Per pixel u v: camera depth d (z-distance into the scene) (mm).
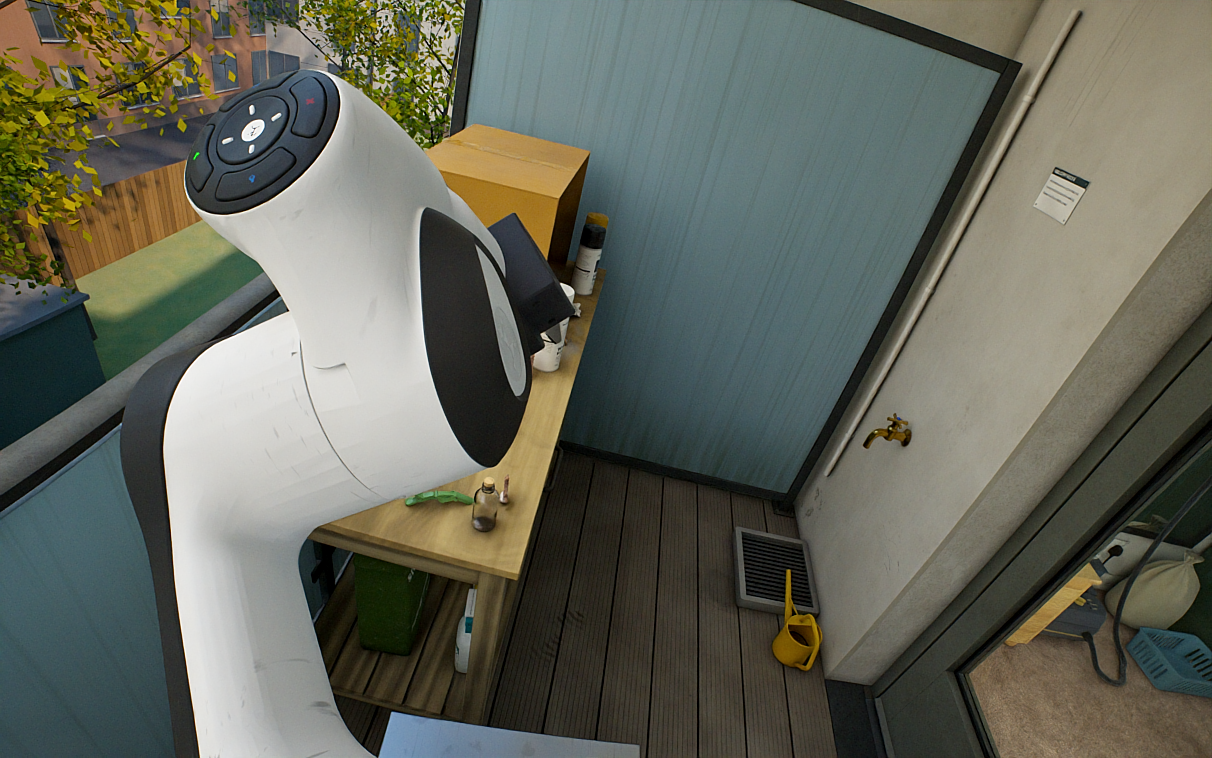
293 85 203
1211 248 982
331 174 195
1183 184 979
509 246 396
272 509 226
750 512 2397
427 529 912
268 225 193
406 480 231
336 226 200
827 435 2211
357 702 1423
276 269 200
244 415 212
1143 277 1024
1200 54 1008
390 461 221
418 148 256
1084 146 1241
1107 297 1094
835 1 1446
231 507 220
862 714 1738
